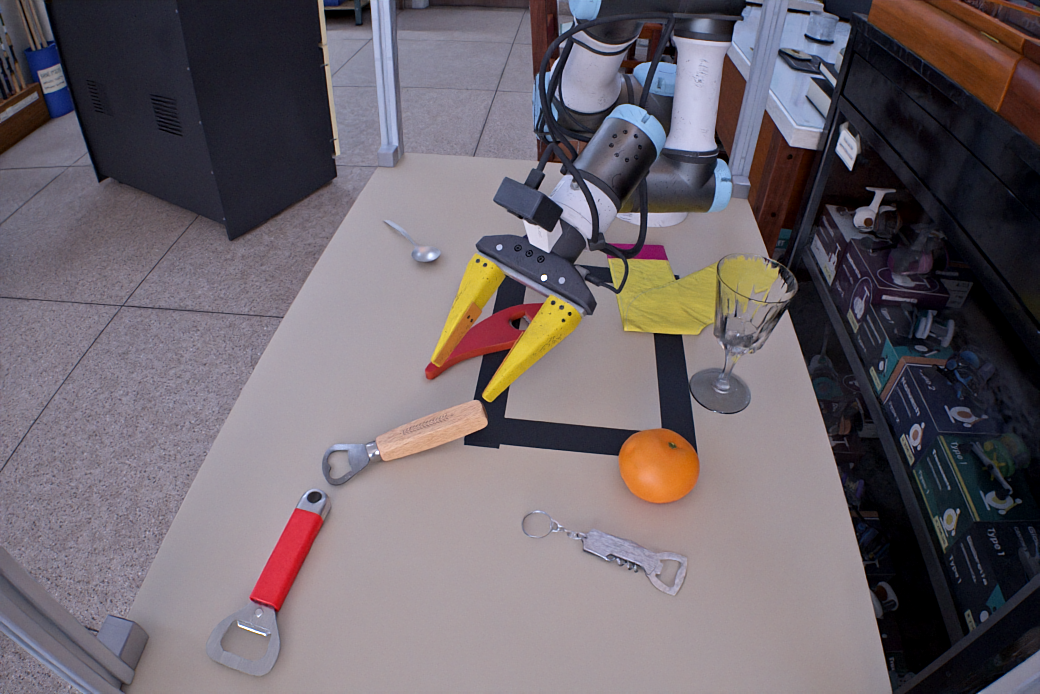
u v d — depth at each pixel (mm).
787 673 420
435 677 413
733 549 501
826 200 1173
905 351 881
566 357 667
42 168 2566
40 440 1389
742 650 434
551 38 1621
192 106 1774
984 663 542
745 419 611
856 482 1159
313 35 2020
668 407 619
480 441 577
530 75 3502
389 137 986
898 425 855
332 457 554
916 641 1002
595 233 547
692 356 677
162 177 2108
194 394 1549
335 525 502
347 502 519
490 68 3577
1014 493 682
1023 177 554
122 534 1223
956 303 1091
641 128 569
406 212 877
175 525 487
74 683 343
